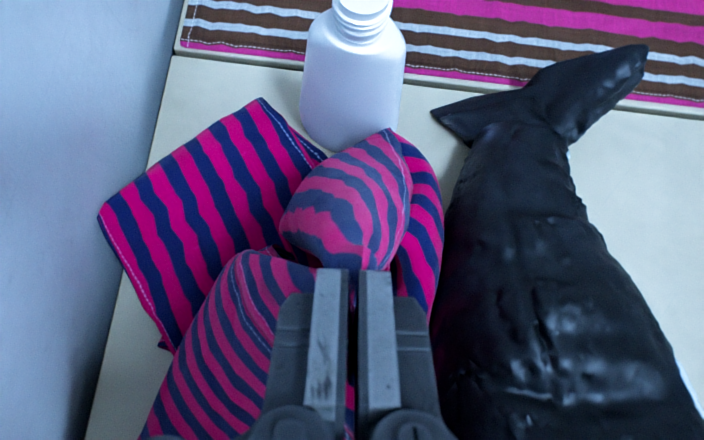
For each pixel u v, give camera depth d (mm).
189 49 372
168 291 312
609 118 374
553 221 279
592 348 245
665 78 384
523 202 287
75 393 309
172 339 307
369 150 271
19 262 237
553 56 384
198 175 325
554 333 246
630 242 350
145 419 305
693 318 338
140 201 315
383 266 184
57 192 262
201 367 246
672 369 257
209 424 250
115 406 306
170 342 307
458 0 393
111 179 323
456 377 259
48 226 258
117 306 322
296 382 101
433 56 379
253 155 335
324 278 119
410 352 108
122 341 316
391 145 280
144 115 364
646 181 362
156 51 372
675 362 263
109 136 313
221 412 240
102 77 296
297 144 345
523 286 259
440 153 360
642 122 374
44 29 235
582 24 393
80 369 311
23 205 235
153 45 365
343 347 103
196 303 311
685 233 353
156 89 380
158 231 319
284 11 383
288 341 109
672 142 371
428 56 379
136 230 315
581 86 322
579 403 242
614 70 314
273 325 179
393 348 103
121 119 327
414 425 87
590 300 252
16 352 243
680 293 342
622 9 399
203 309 257
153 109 379
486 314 258
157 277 315
